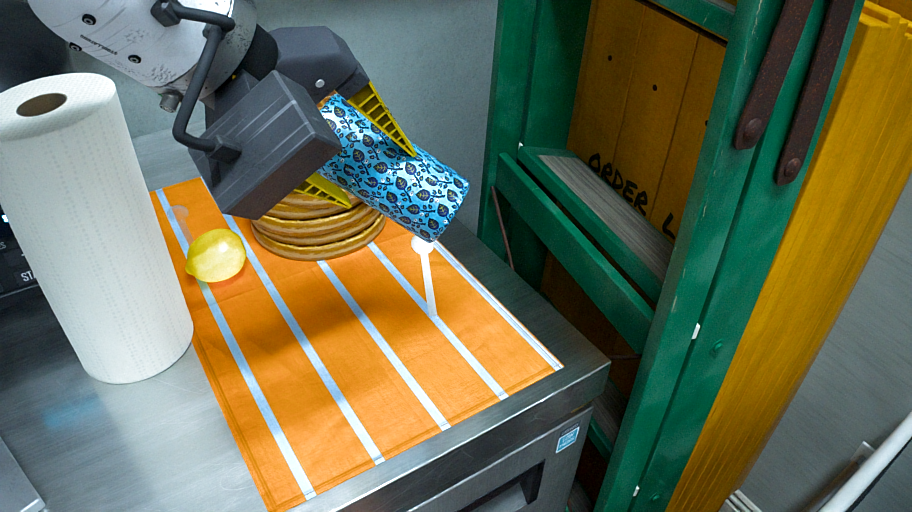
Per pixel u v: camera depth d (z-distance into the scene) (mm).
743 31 435
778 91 464
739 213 550
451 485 627
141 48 301
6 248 604
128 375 610
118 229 527
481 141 1565
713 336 651
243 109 324
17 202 475
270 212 740
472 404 611
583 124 915
